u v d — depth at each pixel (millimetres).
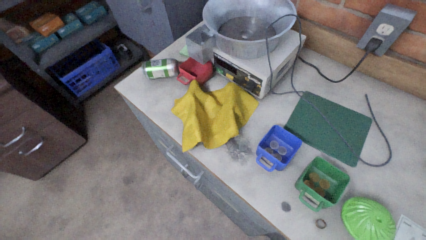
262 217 550
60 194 1484
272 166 541
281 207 531
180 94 739
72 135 1525
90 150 1645
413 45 607
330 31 724
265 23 699
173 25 923
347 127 629
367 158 582
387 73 681
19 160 1334
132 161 1575
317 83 725
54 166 1560
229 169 591
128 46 2067
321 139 615
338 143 606
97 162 1589
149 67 730
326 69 754
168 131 666
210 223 1327
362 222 439
